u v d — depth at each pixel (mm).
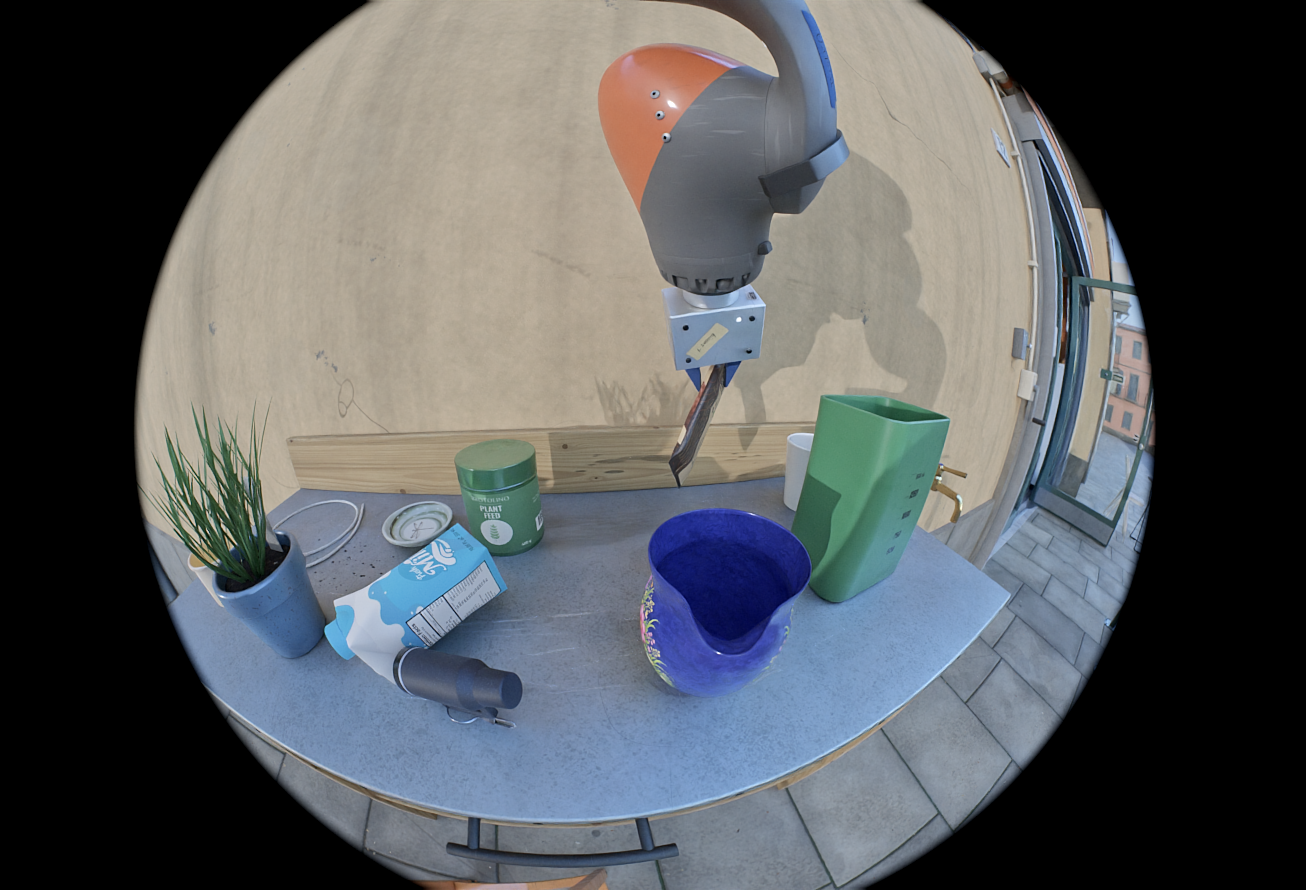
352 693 113
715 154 131
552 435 422
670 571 217
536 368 411
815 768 358
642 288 404
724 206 165
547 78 263
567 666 192
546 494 448
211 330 209
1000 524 915
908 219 433
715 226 181
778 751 121
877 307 482
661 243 212
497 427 424
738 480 505
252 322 254
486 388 404
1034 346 674
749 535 202
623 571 303
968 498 837
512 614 234
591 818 83
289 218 224
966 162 395
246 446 308
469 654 185
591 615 244
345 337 328
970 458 744
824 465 257
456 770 93
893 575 265
